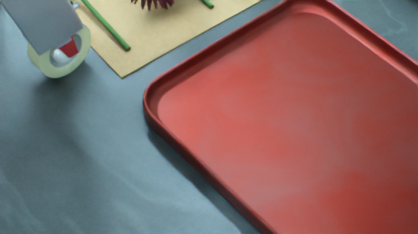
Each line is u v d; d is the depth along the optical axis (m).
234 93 0.652
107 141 0.628
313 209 0.576
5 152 0.621
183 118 0.635
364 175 0.595
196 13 0.722
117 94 0.660
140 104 0.653
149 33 0.706
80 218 0.580
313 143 0.616
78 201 0.590
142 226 0.575
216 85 0.658
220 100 0.647
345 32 0.698
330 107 0.640
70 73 0.677
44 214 0.582
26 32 0.567
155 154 0.619
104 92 0.662
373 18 0.719
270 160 0.606
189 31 0.707
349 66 0.670
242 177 0.596
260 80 0.661
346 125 0.628
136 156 0.618
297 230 0.564
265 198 0.583
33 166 0.612
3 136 0.632
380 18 0.719
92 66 0.682
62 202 0.590
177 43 0.697
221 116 0.636
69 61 0.672
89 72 0.678
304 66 0.671
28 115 0.647
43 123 0.641
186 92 0.653
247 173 0.598
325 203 0.579
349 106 0.641
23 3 0.547
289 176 0.596
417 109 0.638
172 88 0.656
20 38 0.707
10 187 0.599
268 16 0.700
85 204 0.588
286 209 0.576
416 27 0.711
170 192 0.595
